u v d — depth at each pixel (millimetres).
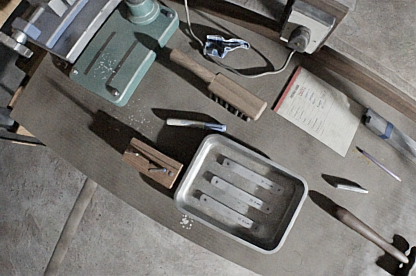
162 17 432
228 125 421
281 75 440
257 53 450
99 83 405
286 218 376
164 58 450
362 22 1388
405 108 400
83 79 408
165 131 420
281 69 429
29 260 1088
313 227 384
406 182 395
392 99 403
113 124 424
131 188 400
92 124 424
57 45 239
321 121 419
